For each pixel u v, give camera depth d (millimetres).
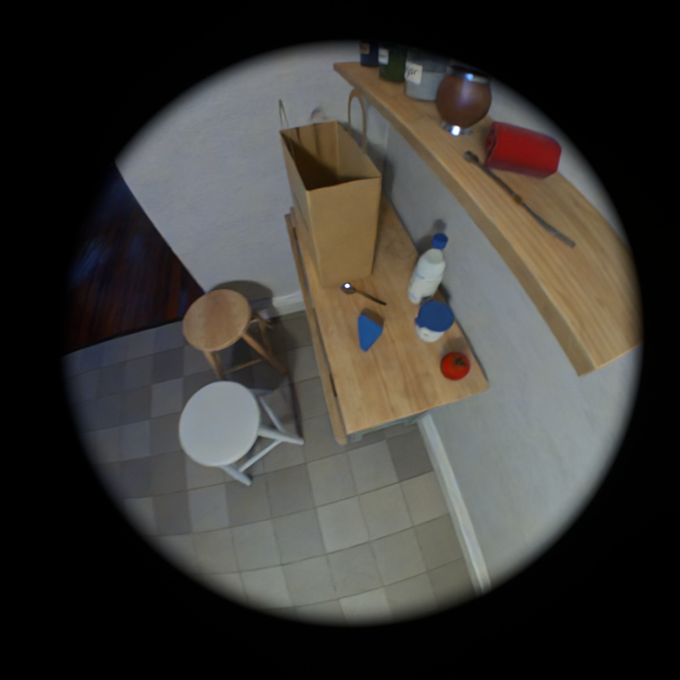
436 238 533
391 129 786
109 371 1386
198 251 1031
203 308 1055
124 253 1856
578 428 389
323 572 965
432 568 964
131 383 1354
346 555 998
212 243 1020
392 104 402
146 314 1574
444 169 303
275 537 1029
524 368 502
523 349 494
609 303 204
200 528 1032
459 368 565
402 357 633
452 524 1047
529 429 519
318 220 530
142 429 1235
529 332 468
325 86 654
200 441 808
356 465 1174
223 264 1132
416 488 1124
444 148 323
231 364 1414
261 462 1178
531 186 286
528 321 464
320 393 1335
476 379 605
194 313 1042
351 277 732
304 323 1533
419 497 1105
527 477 547
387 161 892
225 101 613
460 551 992
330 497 1110
